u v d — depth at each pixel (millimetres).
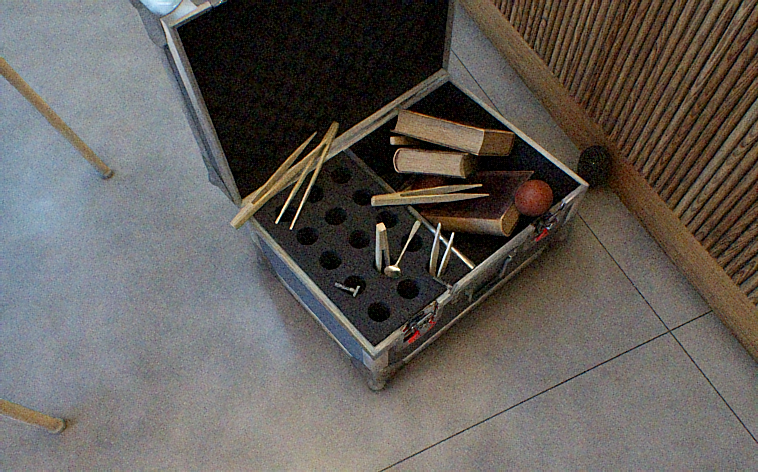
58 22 1405
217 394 990
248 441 954
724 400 961
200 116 781
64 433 969
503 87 1276
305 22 830
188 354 1024
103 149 1231
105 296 1079
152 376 1008
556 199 1032
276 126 955
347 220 939
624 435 941
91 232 1141
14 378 1014
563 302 1047
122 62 1341
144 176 1198
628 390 973
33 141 1246
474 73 1296
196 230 1137
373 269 898
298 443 950
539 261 1085
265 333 1037
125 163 1214
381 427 958
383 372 933
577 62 1094
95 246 1127
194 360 1019
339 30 887
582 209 1132
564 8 1069
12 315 1067
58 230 1145
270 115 920
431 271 916
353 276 898
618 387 976
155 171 1202
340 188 966
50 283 1094
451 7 953
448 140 969
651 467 918
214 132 804
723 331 1014
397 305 870
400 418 963
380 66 1017
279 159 983
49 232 1144
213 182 965
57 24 1402
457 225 1015
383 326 856
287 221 999
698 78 861
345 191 963
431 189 966
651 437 939
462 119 1108
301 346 1024
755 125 808
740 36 775
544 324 1029
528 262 1060
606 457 927
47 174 1206
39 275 1102
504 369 995
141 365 1017
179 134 1244
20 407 889
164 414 978
